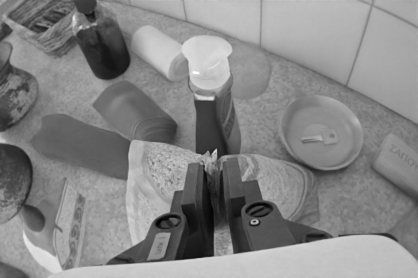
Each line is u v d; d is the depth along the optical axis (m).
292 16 0.389
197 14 0.499
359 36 0.345
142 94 0.424
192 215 0.108
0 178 0.314
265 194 0.198
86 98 0.460
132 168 0.164
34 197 0.378
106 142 0.388
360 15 0.320
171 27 0.530
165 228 0.099
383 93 0.387
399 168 0.321
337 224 0.327
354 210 0.333
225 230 0.143
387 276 0.051
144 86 0.459
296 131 0.384
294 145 0.372
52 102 0.465
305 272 0.058
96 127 0.401
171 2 0.510
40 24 0.574
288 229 0.087
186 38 0.509
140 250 0.088
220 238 0.146
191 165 0.138
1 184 0.315
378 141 0.376
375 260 0.057
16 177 0.335
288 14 0.391
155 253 0.085
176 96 0.442
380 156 0.333
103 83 0.473
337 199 0.342
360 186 0.347
